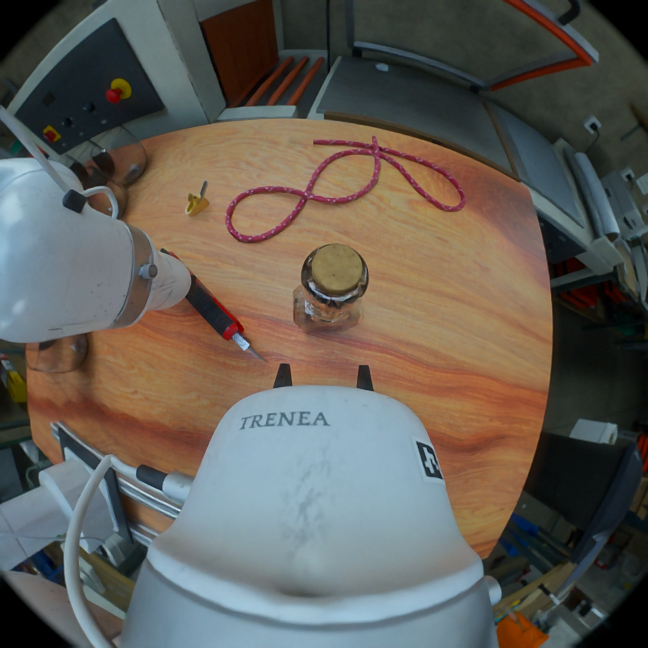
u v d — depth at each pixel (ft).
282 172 0.888
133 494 0.581
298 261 0.832
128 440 0.706
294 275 0.825
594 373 3.709
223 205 0.859
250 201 0.864
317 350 0.792
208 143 0.917
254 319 0.800
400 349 0.800
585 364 3.737
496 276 0.855
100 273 0.236
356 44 1.271
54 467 0.384
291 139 0.921
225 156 0.901
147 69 0.523
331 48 1.606
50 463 2.388
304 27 1.265
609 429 2.205
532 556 1.252
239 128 0.934
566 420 3.510
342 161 0.905
